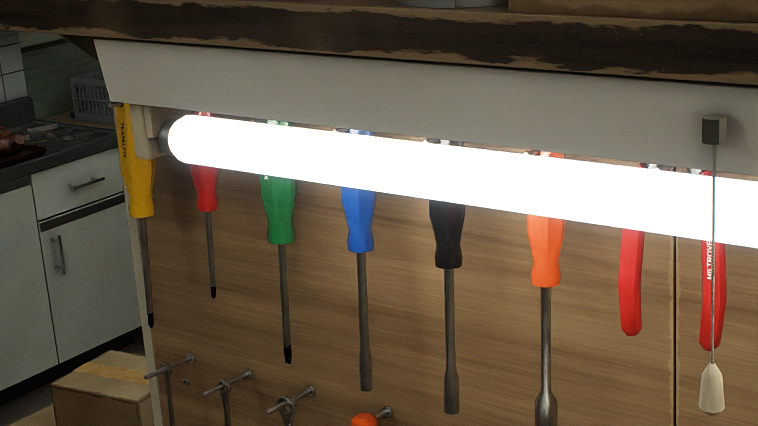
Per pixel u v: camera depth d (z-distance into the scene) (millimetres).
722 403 658
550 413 892
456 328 980
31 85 4842
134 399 2710
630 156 664
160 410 1265
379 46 720
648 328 879
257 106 811
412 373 1019
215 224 1108
